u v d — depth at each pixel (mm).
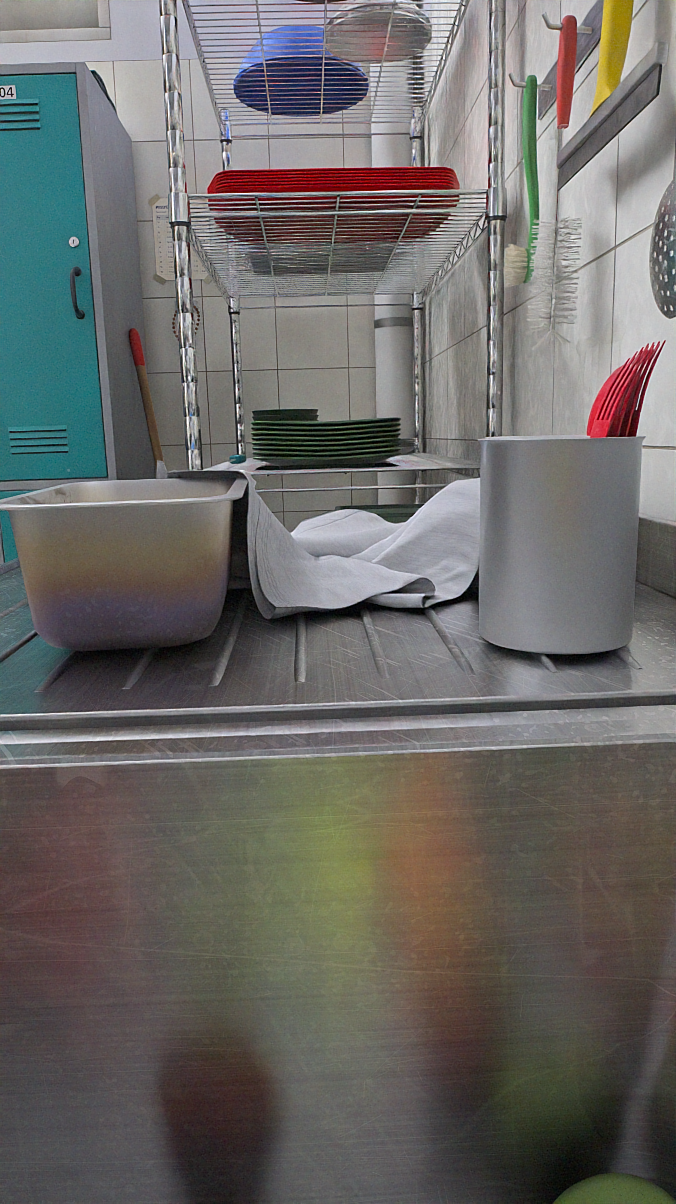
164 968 375
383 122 1902
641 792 368
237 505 741
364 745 363
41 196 1662
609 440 453
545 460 459
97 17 2050
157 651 528
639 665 466
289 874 369
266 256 1541
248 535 650
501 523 485
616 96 662
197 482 715
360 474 2281
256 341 2191
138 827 362
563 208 949
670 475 695
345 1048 386
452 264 1552
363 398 2235
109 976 374
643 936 381
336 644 535
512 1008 386
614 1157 404
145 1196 397
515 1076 393
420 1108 394
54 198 1664
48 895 366
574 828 370
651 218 710
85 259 1693
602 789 367
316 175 1173
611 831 371
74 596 494
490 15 1092
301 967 377
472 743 363
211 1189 398
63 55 2016
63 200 1666
